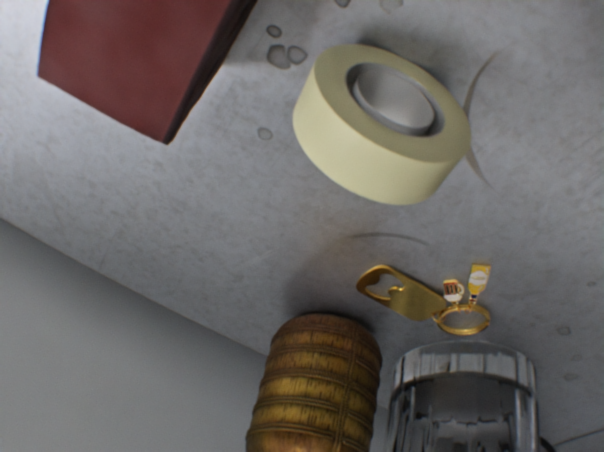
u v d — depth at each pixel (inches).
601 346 10.79
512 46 6.23
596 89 6.37
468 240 9.07
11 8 7.04
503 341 11.29
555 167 7.50
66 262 13.16
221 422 13.26
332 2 6.30
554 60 6.22
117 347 12.77
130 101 5.55
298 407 9.51
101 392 11.90
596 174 7.41
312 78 5.65
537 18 5.86
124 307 13.48
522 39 6.12
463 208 8.53
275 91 7.51
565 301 9.83
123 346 12.88
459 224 8.82
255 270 10.97
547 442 14.07
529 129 7.11
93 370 12.08
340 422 9.40
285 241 10.06
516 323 10.68
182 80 5.22
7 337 11.22
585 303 9.76
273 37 6.84
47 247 13.04
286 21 6.62
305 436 9.09
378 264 10.05
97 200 10.25
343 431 9.35
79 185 10.00
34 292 12.21
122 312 13.37
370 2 6.20
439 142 5.72
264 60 7.14
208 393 13.51
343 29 6.56
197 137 8.47
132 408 12.14
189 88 5.29
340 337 10.62
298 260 10.43
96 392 11.83
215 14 4.59
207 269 11.30
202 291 12.03
